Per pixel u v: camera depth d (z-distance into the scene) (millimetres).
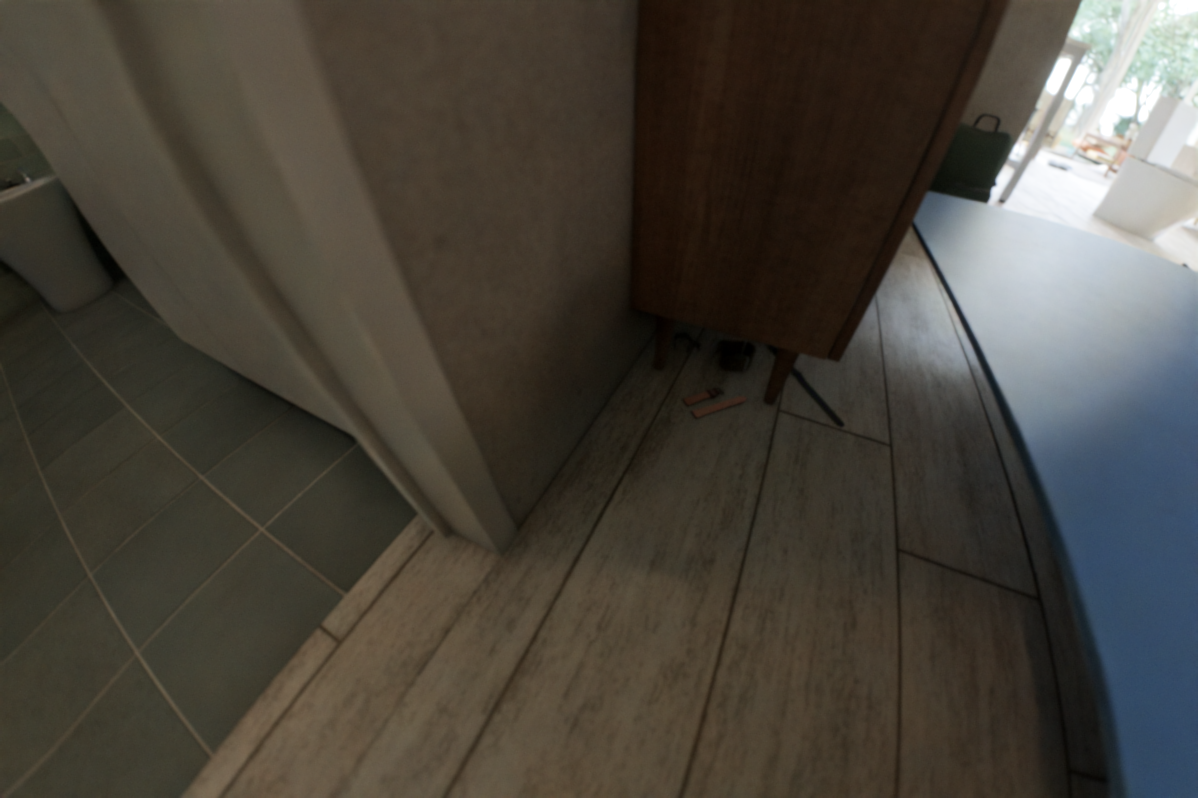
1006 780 308
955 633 412
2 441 559
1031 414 352
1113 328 496
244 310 376
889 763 328
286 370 452
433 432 294
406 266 227
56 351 781
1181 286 679
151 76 131
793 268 472
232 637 385
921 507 535
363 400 295
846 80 326
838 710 362
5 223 674
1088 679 363
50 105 273
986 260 644
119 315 899
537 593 443
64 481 509
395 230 212
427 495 420
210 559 447
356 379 270
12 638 332
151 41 119
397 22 167
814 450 609
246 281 208
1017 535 501
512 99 256
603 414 656
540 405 450
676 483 559
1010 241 738
